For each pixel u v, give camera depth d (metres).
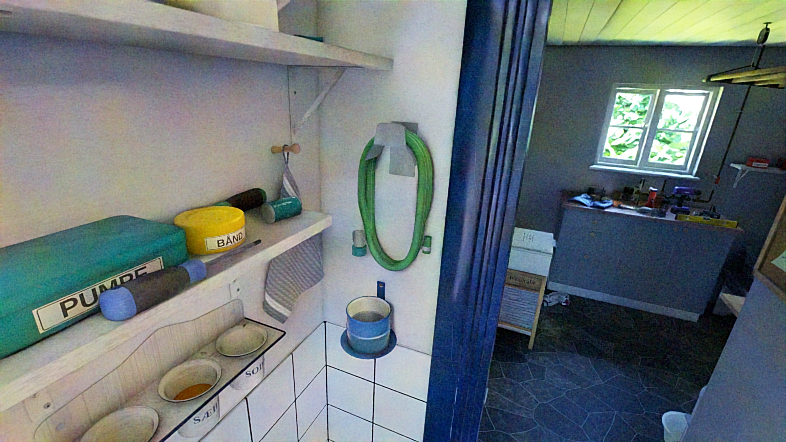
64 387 0.440
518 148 0.667
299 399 0.957
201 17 0.322
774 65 2.710
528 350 2.607
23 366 0.271
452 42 0.669
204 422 0.549
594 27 2.355
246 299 0.714
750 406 1.031
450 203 0.748
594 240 3.106
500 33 0.618
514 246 2.584
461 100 0.678
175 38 0.344
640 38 2.664
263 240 0.514
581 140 3.383
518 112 0.644
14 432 0.400
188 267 0.383
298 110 0.760
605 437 1.954
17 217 0.372
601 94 3.211
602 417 2.078
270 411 0.843
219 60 0.562
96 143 0.427
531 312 2.588
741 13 1.800
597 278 3.190
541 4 0.587
